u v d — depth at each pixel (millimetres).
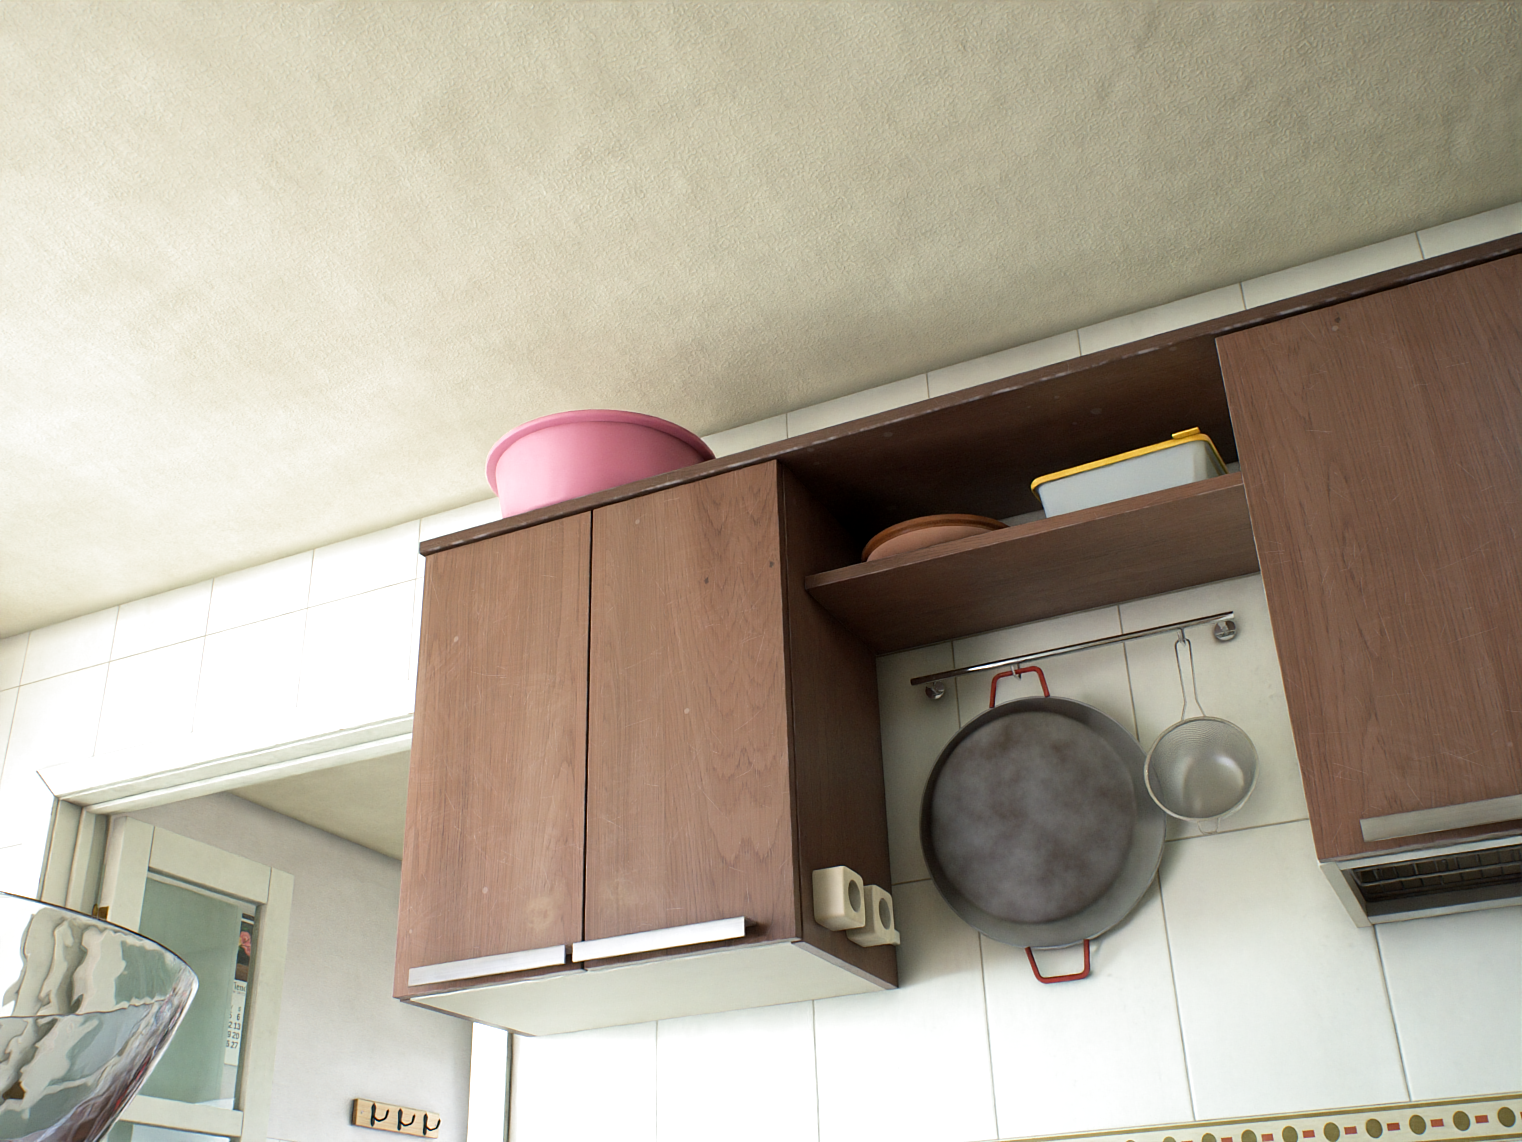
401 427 2639
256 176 2081
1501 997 1826
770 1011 2220
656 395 2577
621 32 1878
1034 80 1970
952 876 2103
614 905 2010
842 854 2070
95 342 2398
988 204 2178
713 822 1994
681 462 2402
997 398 2068
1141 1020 1993
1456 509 1737
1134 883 2023
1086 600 2220
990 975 2101
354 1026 4476
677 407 2611
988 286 2344
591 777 2105
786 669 2044
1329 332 1890
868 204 2170
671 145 2054
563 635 2224
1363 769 1670
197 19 1839
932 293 2355
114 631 3175
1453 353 1810
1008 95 1992
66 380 2486
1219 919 2000
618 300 2346
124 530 2924
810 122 2024
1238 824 2037
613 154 2065
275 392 2534
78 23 1839
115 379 2487
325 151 2043
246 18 1840
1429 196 2193
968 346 2481
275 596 3008
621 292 2329
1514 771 1604
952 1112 2051
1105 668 2204
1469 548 1714
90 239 2184
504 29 1868
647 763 2074
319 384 2518
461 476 2788
